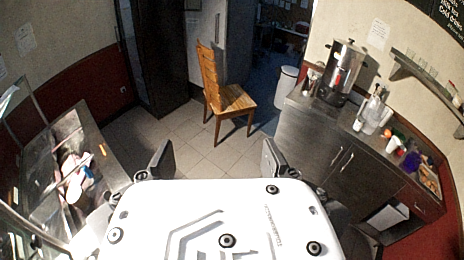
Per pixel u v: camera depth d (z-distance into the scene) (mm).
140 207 63
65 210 491
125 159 1738
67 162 713
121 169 620
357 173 942
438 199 524
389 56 747
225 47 1641
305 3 3535
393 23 593
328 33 981
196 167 1743
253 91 2788
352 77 832
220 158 1837
